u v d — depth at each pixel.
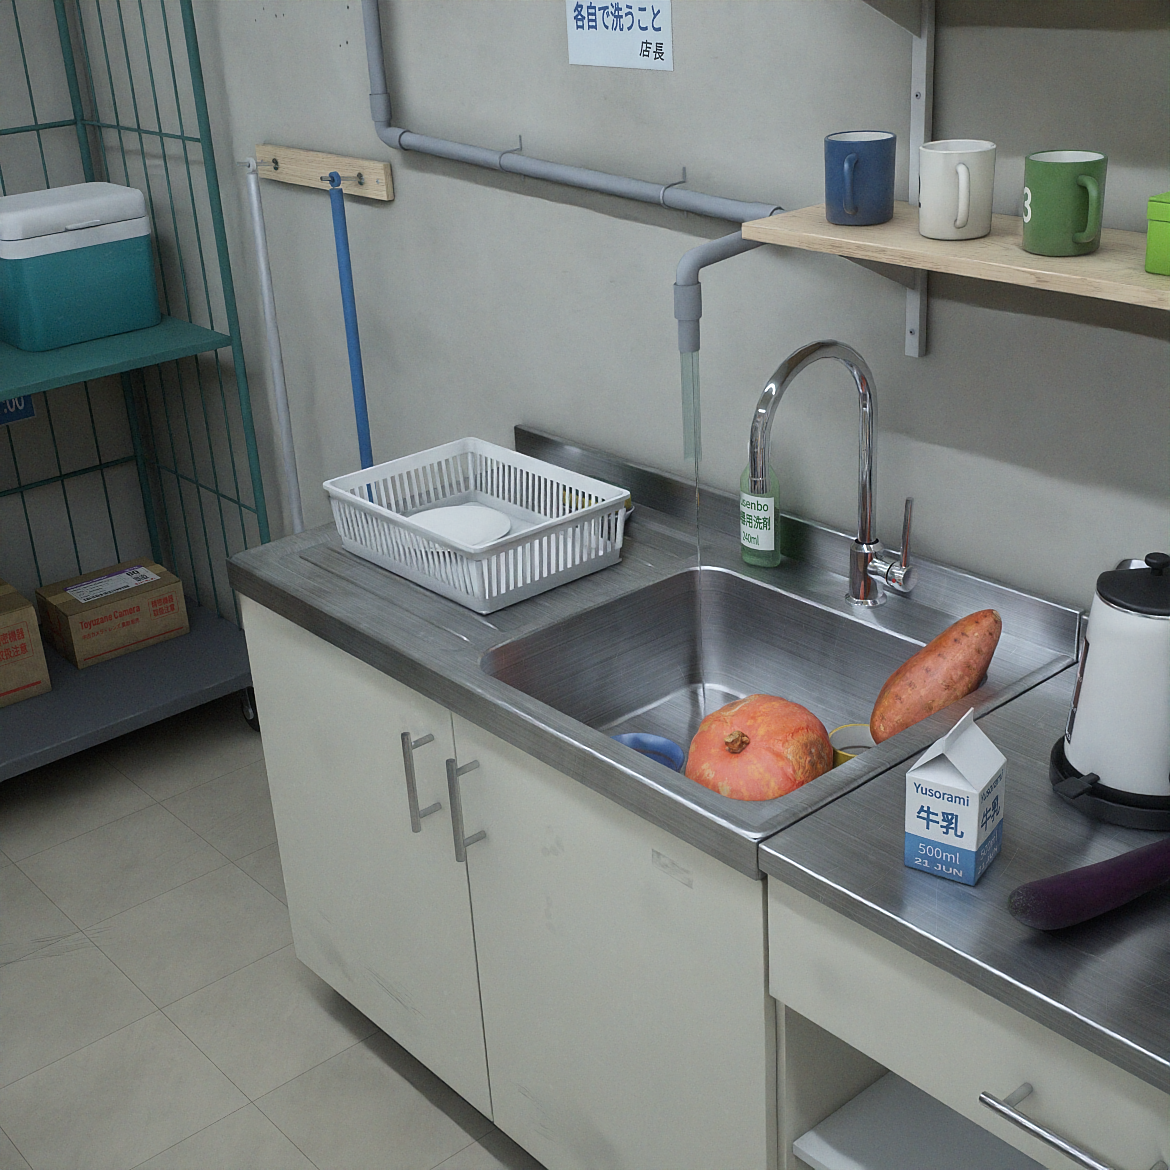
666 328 2.253
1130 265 1.519
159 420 3.679
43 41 3.355
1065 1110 1.355
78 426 3.637
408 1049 2.353
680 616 2.178
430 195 2.592
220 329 3.305
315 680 2.215
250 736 3.477
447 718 1.964
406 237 2.681
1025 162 1.564
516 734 1.830
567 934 1.900
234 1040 2.555
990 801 1.458
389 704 2.069
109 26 3.274
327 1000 2.634
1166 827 1.527
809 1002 1.581
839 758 1.860
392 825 2.169
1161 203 1.455
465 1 2.374
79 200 3.084
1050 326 1.768
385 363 2.853
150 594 3.481
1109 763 1.540
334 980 2.488
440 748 2.000
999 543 1.915
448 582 2.115
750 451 1.823
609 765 1.704
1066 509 1.826
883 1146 1.714
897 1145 1.715
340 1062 2.493
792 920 1.562
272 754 2.406
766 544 2.133
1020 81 1.704
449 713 1.957
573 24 2.208
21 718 3.236
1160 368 1.681
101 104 3.411
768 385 1.809
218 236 3.063
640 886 1.749
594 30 2.179
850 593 2.030
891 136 1.749
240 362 3.164
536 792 1.856
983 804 1.443
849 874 1.495
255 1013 2.614
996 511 1.904
